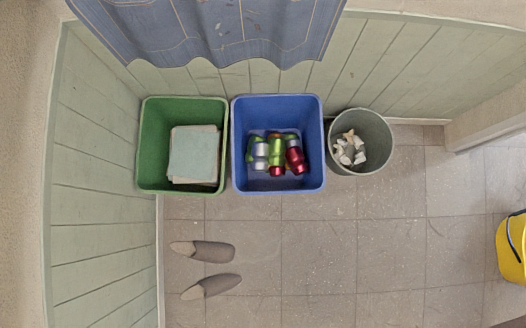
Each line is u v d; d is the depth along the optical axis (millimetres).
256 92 1294
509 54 880
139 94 1292
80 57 847
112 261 1057
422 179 1660
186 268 1615
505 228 1552
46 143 705
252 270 1614
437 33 811
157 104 1361
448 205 1645
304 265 1617
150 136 1371
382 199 1650
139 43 693
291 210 1645
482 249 1619
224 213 1644
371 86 1212
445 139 1676
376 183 1659
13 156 600
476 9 693
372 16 754
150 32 646
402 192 1653
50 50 713
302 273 1612
